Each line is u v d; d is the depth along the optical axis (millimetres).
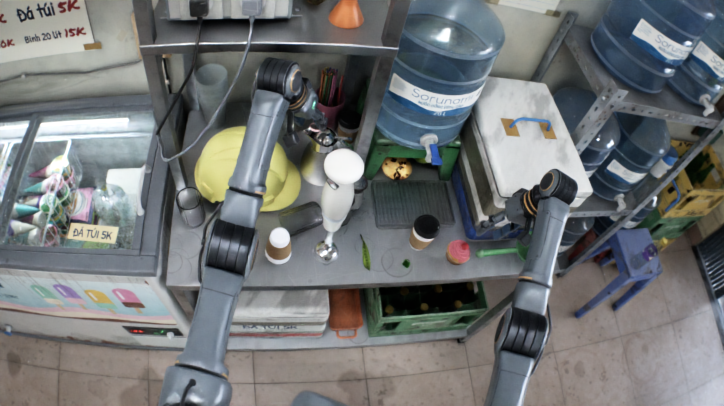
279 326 1504
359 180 1138
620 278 1788
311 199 1204
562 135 1169
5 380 1291
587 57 1117
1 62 950
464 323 1745
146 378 1522
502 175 1043
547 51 1302
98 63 1090
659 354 2022
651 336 2076
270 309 1400
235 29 786
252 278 1051
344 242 1155
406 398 1715
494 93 1200
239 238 713
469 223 1204
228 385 599
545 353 1930
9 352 1367
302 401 378
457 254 1147
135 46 1077
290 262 1095
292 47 799
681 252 2454
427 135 1094
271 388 1631
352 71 1262
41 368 1390
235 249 705
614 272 2259
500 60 1335
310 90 849
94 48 1035
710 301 2289
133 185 1340
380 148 1175
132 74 1160
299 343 1648
